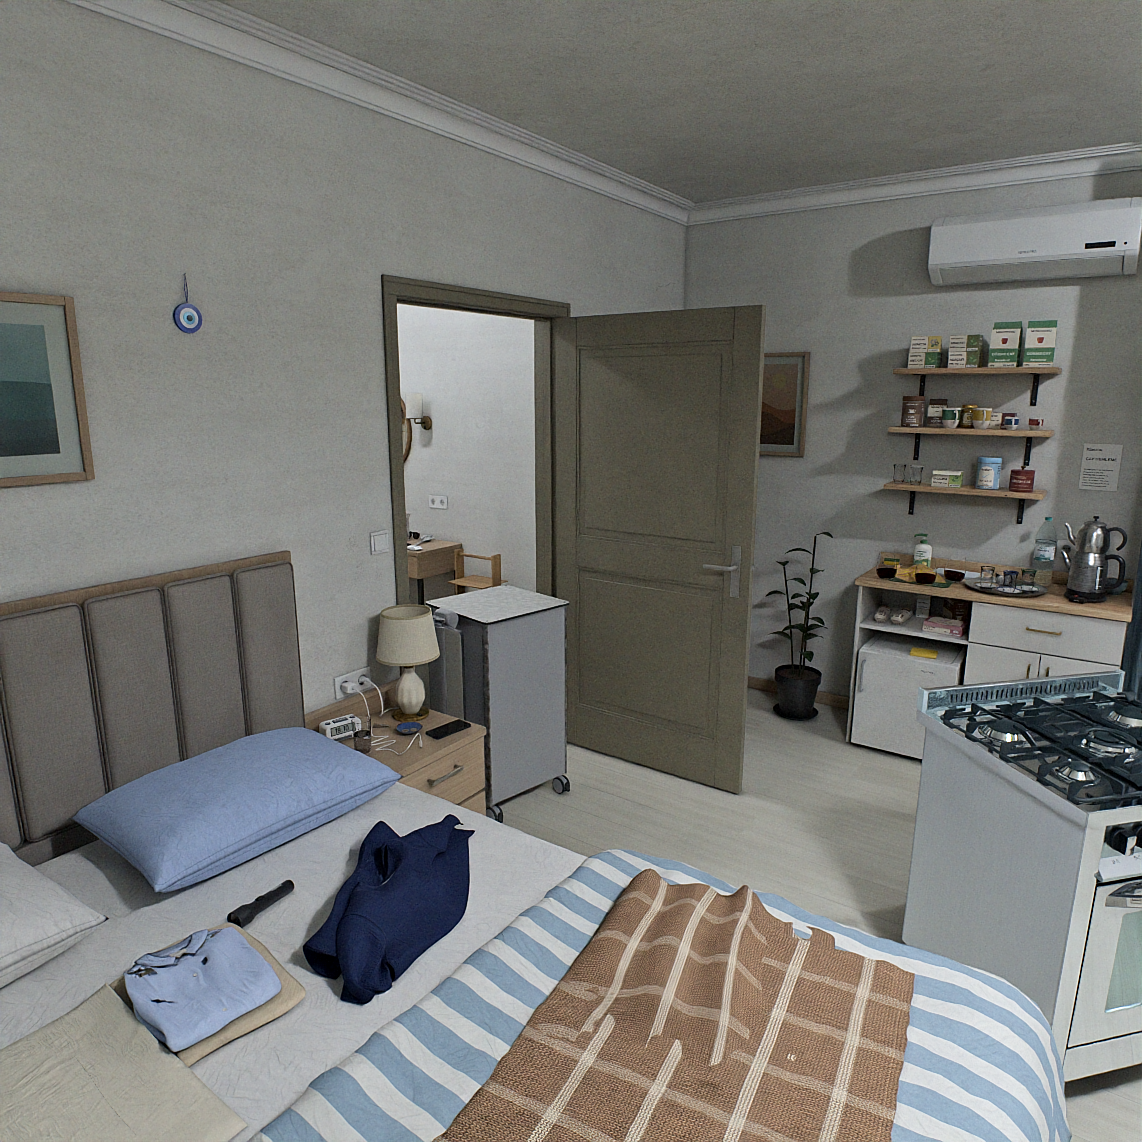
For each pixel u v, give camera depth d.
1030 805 1.835
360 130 2.605
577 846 3.073
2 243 1.826
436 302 2.998
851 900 2.735
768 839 3.118
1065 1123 1.312
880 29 2.218
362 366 2.739
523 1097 1.173
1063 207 3.297
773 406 4.351
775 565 4.519
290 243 2.449
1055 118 2.914
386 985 1.480
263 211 2.360
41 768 1.944
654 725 3.653
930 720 2.181
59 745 1.973
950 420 3.717
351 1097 1.158
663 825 3.223
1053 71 2.485
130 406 2.117
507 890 1.794
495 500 4.808
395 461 2.899
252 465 2.440
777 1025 1.305
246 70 2.257
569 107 2.856
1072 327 3.495
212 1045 1.326
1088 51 2.332
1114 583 3.464
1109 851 1.733
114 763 2.101
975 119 2.942
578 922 1.580
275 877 1.838
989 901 1.980
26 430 1.909
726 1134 1.110
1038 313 3.561
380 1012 1.432
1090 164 3.329
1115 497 3.512
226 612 2.318
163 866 1.691
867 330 4.005
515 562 4.801
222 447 2.351
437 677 3.135
